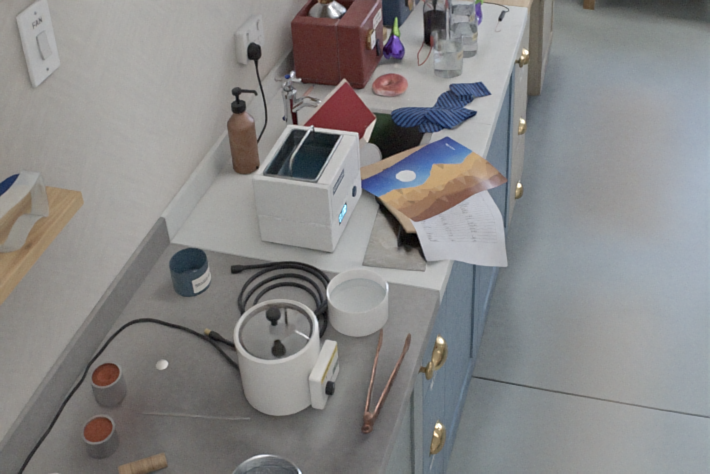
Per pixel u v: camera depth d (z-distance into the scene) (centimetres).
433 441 196.1
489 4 260.9
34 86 126.9
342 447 132.9
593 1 475.0
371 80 225.8
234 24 196.8
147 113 164.2
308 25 215.5
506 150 277.9
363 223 177.6
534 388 261.8
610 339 274.6
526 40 297.4
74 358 146.2
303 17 218.3
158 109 168.2
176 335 155.2
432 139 201.0
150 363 149.9
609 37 448.9
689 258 302.7
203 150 190.1
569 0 490.0
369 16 217.2
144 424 138.8
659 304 285.3
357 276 158.3
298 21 216.5
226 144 197.9
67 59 135.9
